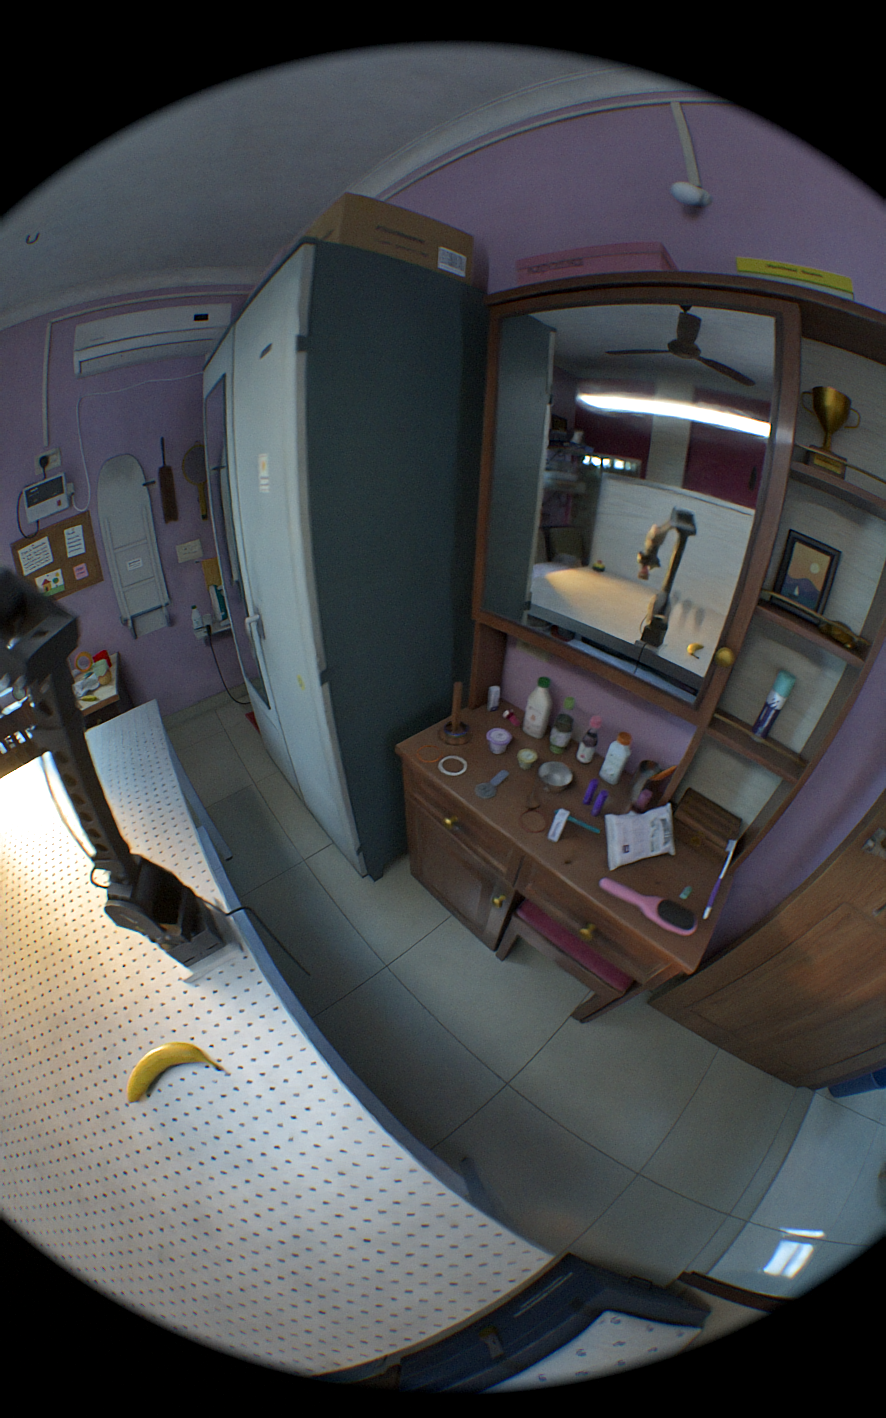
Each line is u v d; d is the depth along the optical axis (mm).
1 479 702
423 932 1301
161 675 1984
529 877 829
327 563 730
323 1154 246
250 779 1874
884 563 334
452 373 661
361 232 334
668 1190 414
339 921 1308
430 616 1015
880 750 447
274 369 495
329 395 532
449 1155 634
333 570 748
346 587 792
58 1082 170
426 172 344
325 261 334
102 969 371
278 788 1842
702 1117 617
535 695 1020
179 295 806
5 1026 180
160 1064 273
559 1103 771
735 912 838
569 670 1019
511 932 1054
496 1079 855
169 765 787
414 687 1103
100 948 399
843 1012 440
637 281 307
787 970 580
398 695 1071
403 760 1057
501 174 288
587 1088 804
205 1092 277
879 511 278
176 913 423
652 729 890
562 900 770
